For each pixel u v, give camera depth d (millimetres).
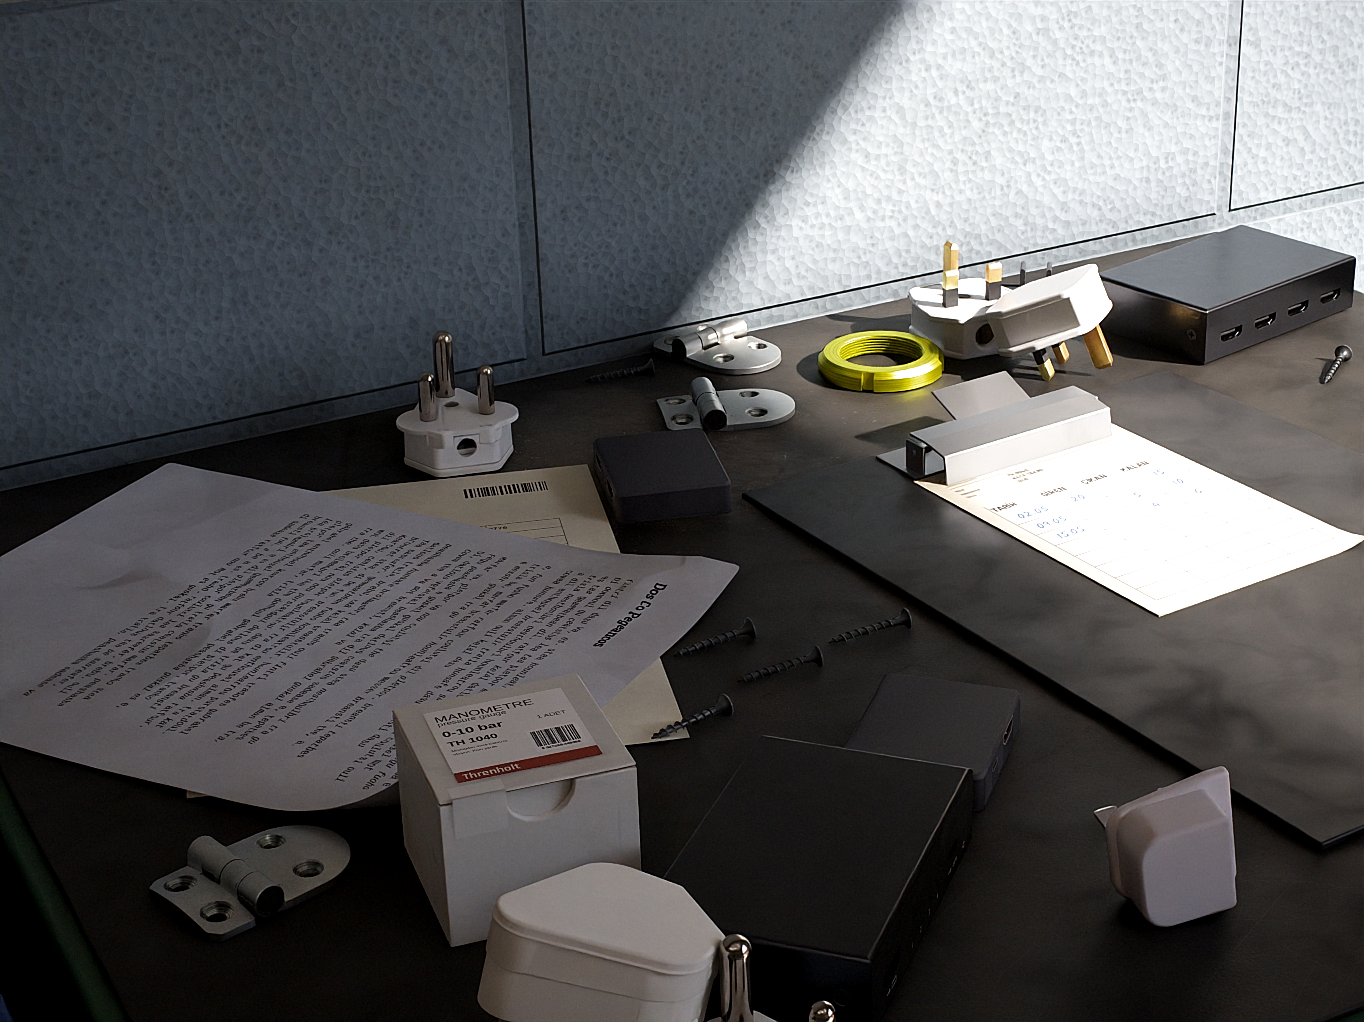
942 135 1220
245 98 1050
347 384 1120
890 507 998
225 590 953
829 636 906
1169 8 1256
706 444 1034
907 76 1198
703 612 920
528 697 767
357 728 852
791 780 761
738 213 1182
